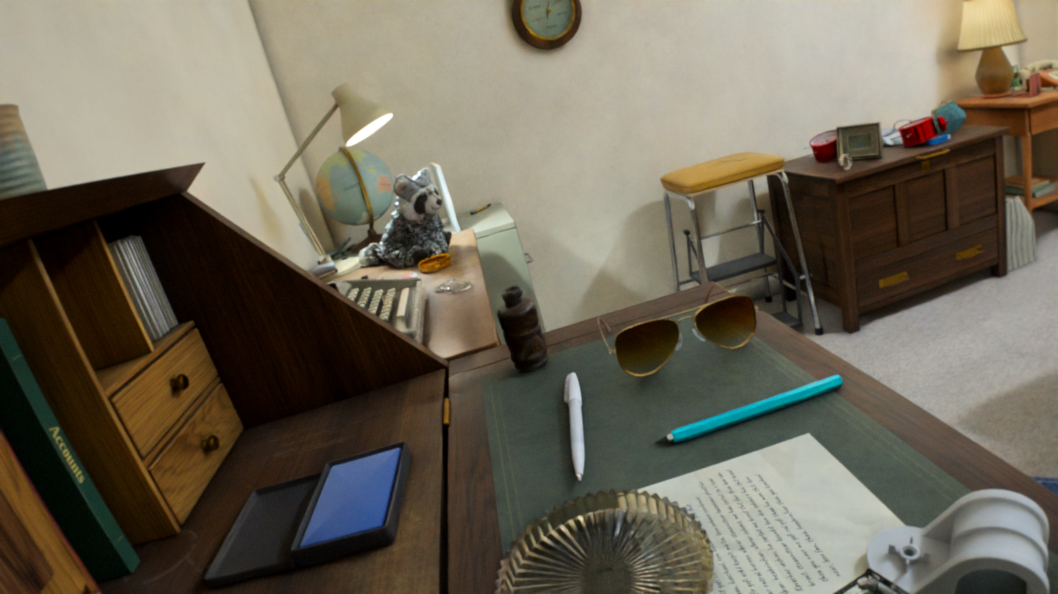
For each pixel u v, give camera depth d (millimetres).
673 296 668
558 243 2209
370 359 626
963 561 216
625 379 510
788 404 409
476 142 2062
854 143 1888
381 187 1780
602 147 2138
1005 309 1773
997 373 1488
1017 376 1447
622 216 2221
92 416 412
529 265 2214
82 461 419
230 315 589
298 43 1880
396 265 1352
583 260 2244
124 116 913
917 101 2291
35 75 694
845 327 1942
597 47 2040
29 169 442
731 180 1838
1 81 620
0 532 267
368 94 1961
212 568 385
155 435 460
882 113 2279
